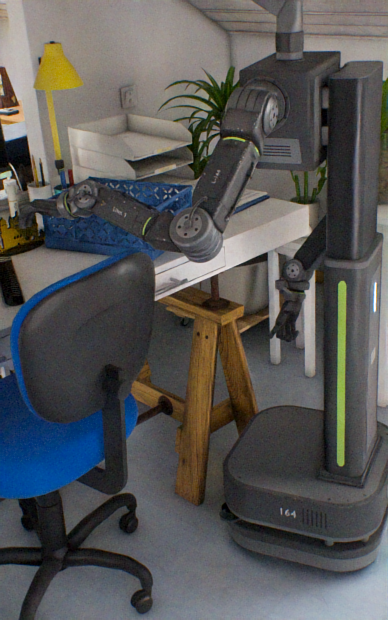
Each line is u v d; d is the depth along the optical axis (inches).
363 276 79.32
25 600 82.75
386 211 109.64
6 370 117.84
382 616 85.44
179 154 110.20
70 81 93.22
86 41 133.24
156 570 92.96
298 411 102.15
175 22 146.16
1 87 183.52
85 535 92.69
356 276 79.11
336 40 142.14
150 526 99.61
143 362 79.48
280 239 96.12
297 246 120.06
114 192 73.48
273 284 127.48
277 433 98.09
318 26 139.31
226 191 68.65
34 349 67.26
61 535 89.33
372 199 80.57
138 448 114.36
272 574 91.36
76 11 130.58
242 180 70.19
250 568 92.35
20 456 76.35
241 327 138.67
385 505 90.75
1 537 99.73
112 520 101.05
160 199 93.20
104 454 78.93
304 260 92.86
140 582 86.84
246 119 70.04
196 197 69.44
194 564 93.42
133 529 98.39
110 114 140.27
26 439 78.40
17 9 124.49
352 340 81.94
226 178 69.03
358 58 140.46
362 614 85.77
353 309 80.54
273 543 90.63
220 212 68.59
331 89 73.61
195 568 92.85
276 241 95.70
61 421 72.62
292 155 76.48
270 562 93.01
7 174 101.08
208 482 106.56
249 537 91.69
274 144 76.31
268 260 126.47
